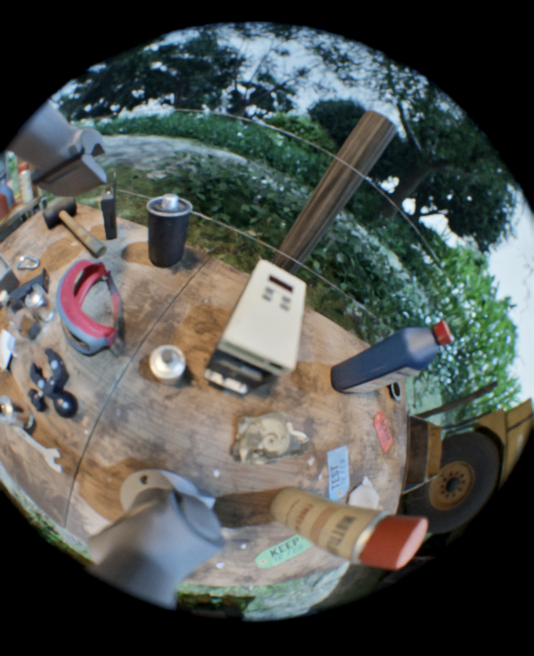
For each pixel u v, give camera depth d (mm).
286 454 209
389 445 284
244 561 89
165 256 288
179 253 306
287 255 458
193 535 50
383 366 218
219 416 220
